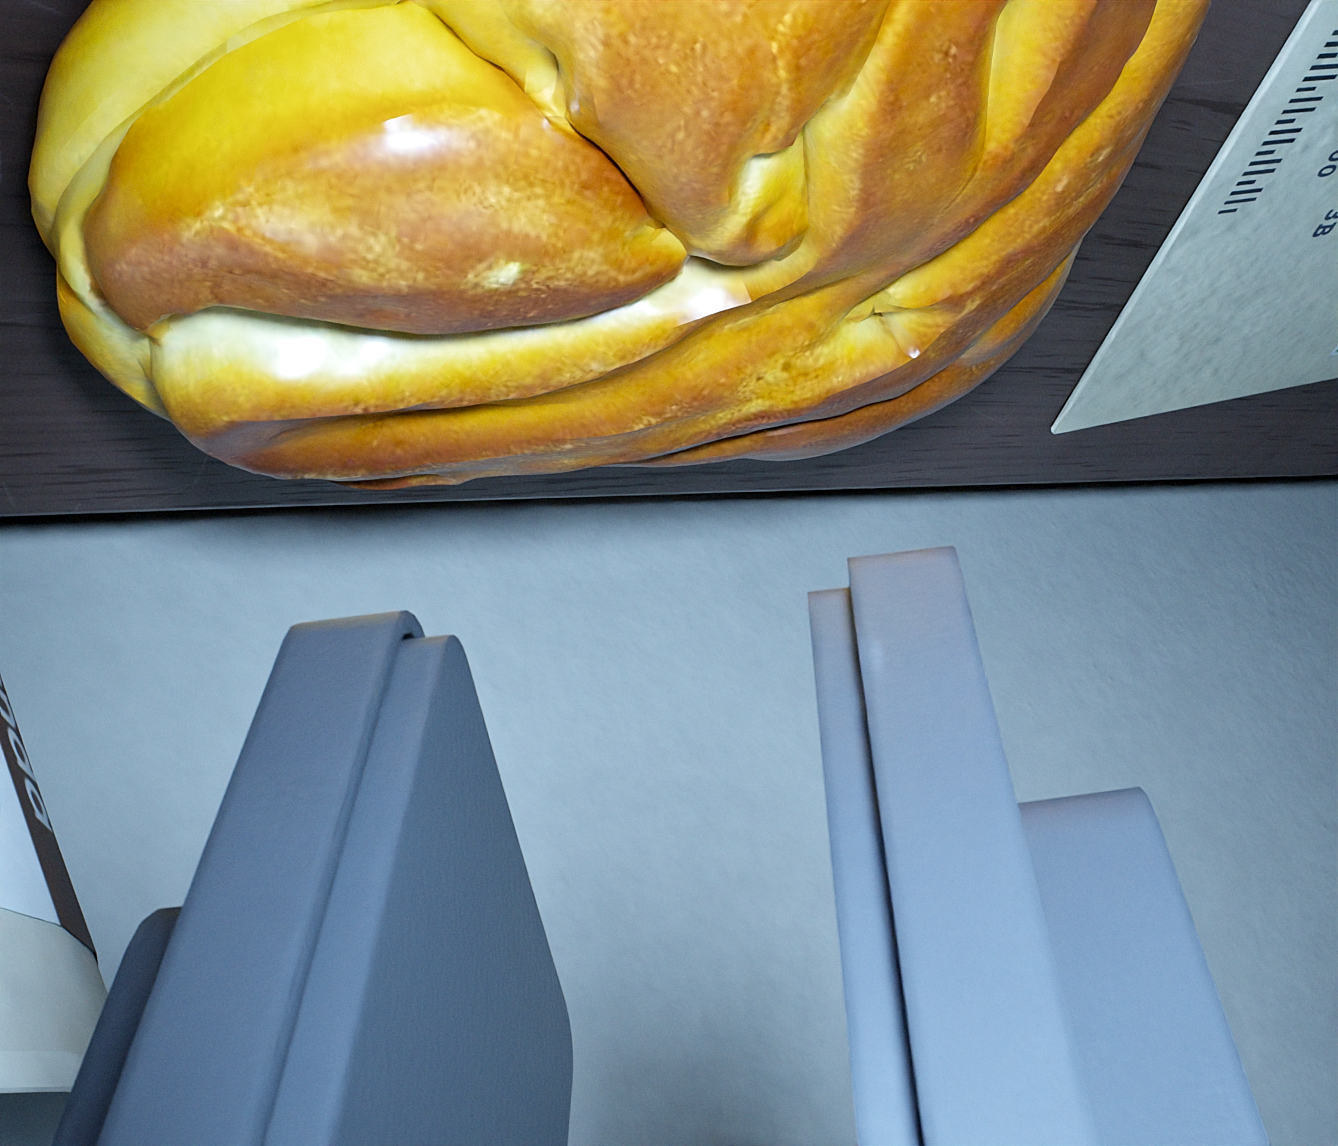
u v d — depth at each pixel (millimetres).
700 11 136
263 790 60
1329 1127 382
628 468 295
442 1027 62
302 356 168
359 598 311
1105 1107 56
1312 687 476
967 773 59
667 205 158
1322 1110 384
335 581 310
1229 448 407
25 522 279
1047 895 65
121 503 240
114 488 236
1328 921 423
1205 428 389
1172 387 356
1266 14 251
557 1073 82
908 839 56
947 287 199
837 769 62
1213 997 60
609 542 355
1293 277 332
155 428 228
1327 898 428
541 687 324
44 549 279
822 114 156
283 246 147
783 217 168
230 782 61
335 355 170
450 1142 61
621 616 346
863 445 325
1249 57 259
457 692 71
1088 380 336
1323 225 317
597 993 295
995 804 58
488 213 153
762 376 197
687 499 375
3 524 277
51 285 195
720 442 216
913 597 69
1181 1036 58
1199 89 262
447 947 64
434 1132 59
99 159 155
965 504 431
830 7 139
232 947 53
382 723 65
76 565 281
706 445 216
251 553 303
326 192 146
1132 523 469
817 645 69
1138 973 61
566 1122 83
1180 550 475
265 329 167
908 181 166
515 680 322
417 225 150
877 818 59
